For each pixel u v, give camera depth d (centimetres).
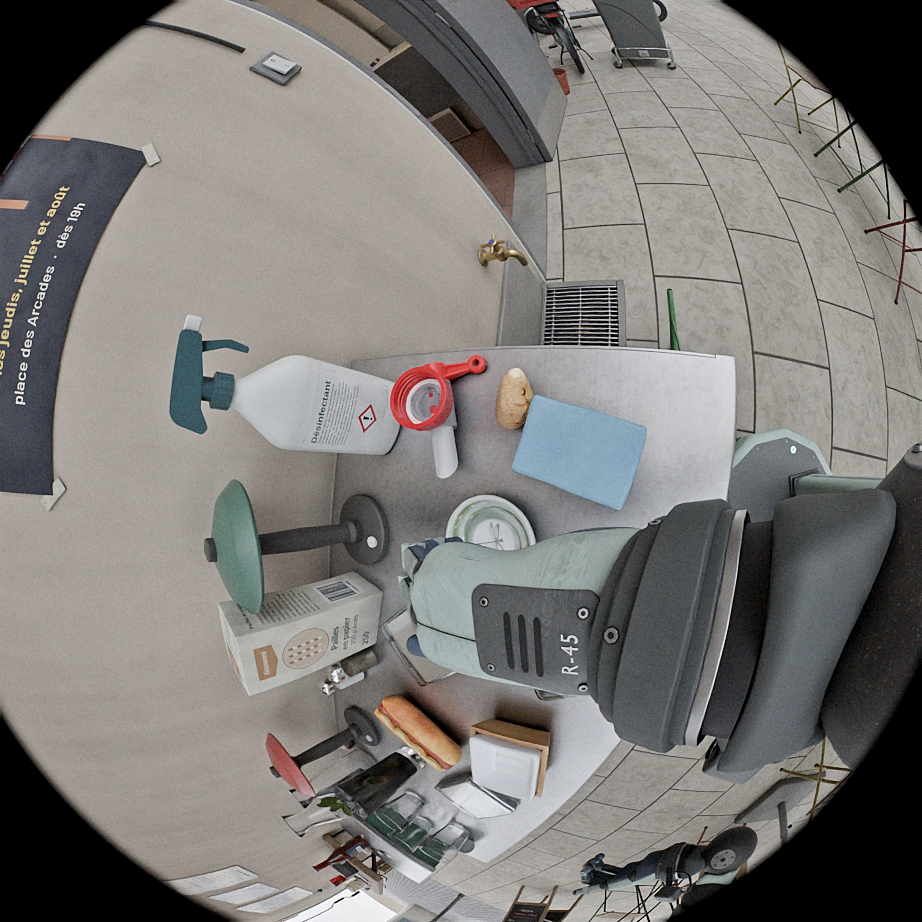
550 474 22.7
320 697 44.0
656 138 73.7
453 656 8.8
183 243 20.1
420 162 47.1
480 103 79.6
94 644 12.1
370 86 29.4
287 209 29.7
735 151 46.6
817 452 38.2
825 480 29.2
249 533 21.5
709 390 18.0
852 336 31.3
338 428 29.8
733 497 56.0
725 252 67.7
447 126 140.8
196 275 23.0
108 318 15.2
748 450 53.9
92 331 13.9
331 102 26.0
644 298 91.9
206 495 28.8
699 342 79.8
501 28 38.8
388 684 36.9
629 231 92.9
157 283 19.2
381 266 46.3
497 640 7.5
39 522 9.0
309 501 42.1
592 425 20.9
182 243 20.0
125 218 12.3
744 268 63.5
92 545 15.3
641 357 21.7
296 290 35.0
